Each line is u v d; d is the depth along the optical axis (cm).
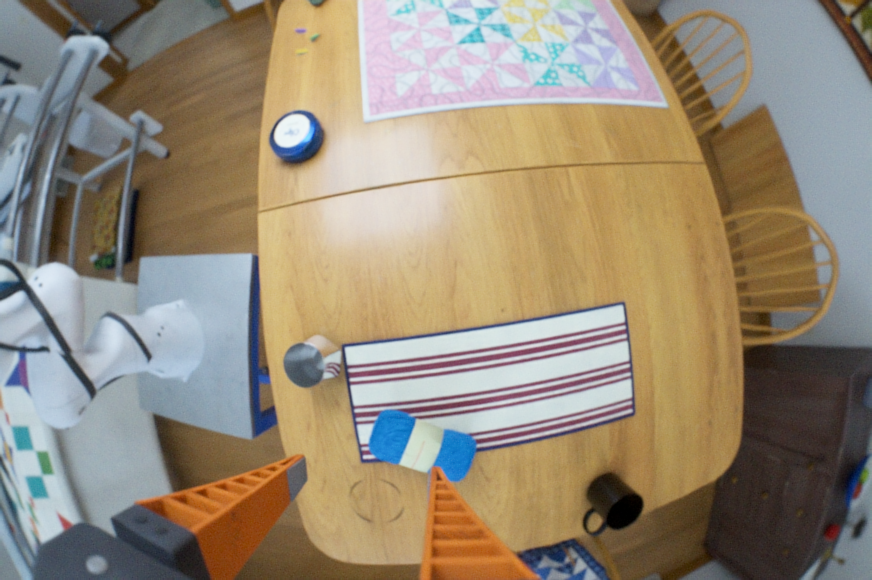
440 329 55.2
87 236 145.4
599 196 56.9
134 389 94.4
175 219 141.8
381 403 53.6
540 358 53.5
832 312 72.5
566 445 51.7
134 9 167.6
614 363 52.7
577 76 59.9
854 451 38.0
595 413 51.8
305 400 54.5
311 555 118.6
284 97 62.3
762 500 74.3
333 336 55.7
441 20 63.0
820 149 67.2
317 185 59.2
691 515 111.8
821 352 72.6
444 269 56.3
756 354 109.8
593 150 58.1
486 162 58.4
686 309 53.6
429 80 60.7
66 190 151.5
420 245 57.0
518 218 56.9
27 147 45.4
